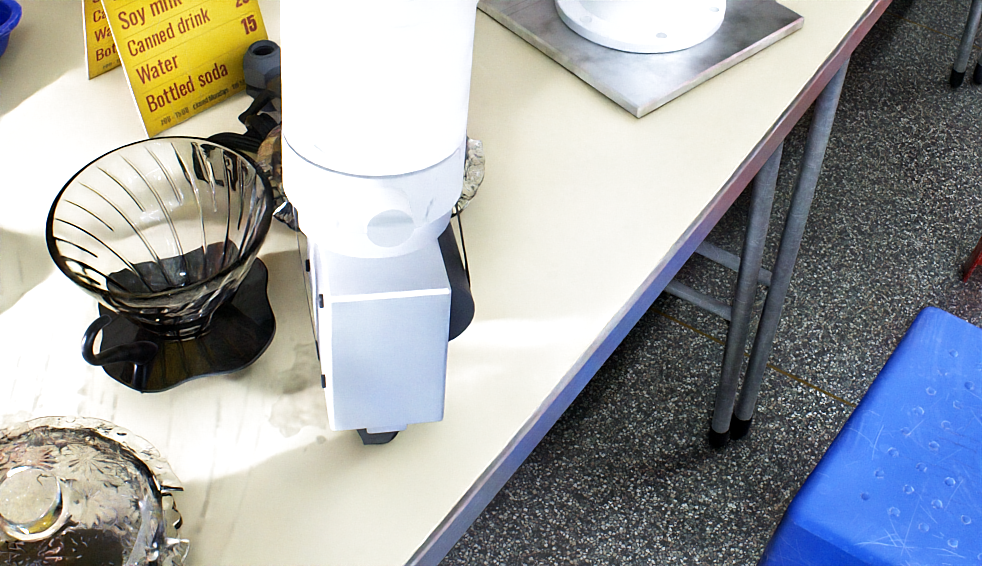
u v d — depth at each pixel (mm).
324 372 496
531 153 752
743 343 1293
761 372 1379
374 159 441
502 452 575
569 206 717
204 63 747
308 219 470
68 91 758
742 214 1782
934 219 1810
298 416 577
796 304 1647
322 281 466
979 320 1650
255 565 508
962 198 1855
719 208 744
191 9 731
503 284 663
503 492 1365
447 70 438
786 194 1826
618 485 1389
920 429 929
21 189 680
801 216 1237
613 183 737
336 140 437
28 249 643
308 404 584
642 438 1446
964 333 1012
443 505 546
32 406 558
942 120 2010
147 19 709
